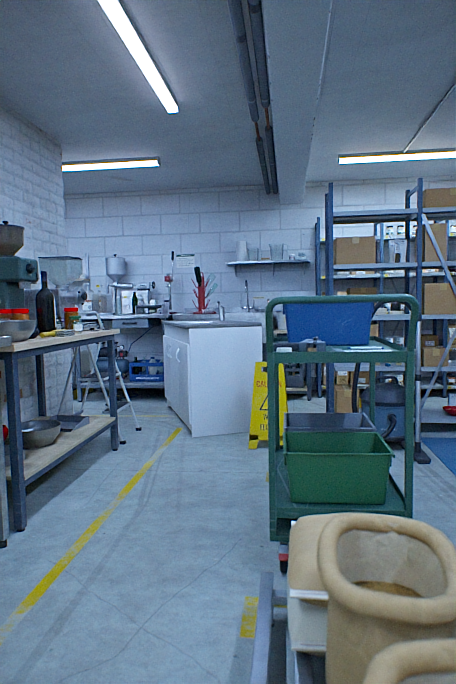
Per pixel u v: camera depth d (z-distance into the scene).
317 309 2.069
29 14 2.128
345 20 2.225
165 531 2.097
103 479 2.747
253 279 5.347
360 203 5.145
